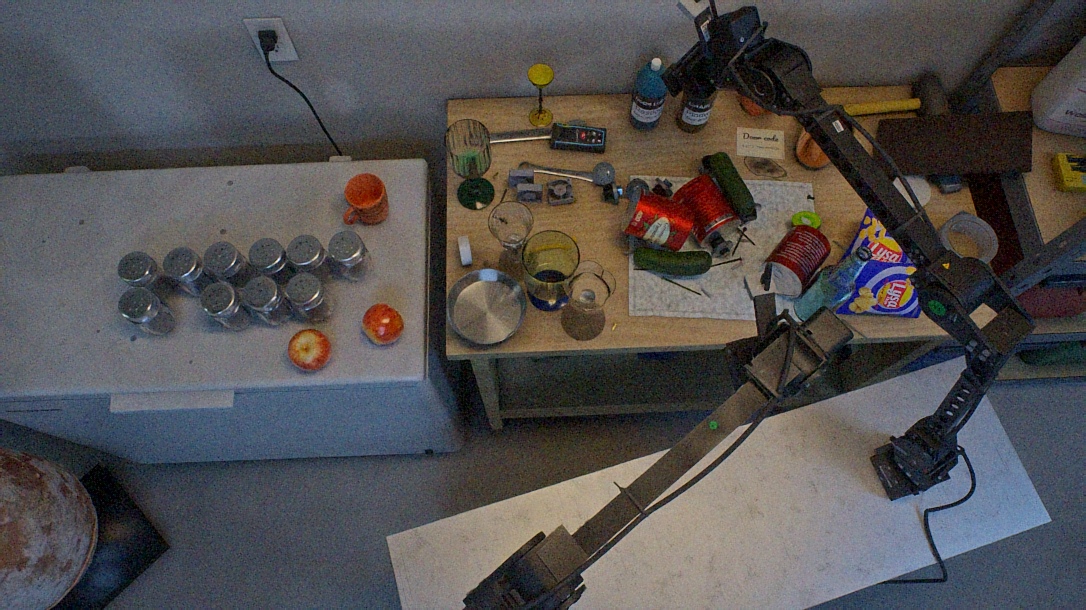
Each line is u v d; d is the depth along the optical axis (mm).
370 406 1606
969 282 983
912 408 1466
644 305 1406
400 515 2141
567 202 1480
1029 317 982
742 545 1373
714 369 2029
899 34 1447
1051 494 2164
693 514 1393
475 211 1482
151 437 1813
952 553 1368
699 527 1385
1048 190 1390
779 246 1371
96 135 1645
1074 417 2247
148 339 1437
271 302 1343
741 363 1064
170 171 1573
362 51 1432
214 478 2178
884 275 1329
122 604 2052
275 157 1762
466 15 1354
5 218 1532
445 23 1371
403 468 2190
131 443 1871
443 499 2158
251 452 2046
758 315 1015
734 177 1411
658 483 850
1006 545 2112
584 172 1509
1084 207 1377
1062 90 1357
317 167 1576
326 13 1334
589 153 1531
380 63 1467
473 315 1390
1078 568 2089
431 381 1533
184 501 2154
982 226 1422
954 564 2094
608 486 1412
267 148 1725
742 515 1392
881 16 1398
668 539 1377
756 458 1431
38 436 2221
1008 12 1399
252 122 1628
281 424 1735
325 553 2103
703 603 1337
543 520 1389
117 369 1415
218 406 1409
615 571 1356
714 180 1504
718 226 1370
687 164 1523
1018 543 2114
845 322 1392
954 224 1424
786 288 1375
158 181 1564
